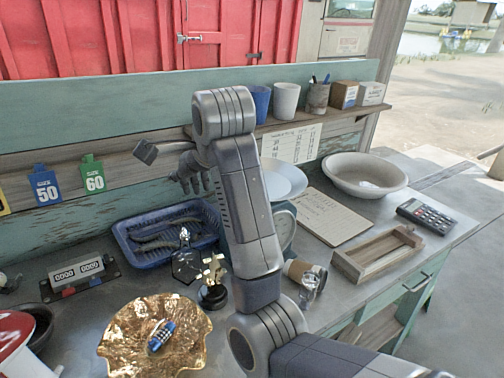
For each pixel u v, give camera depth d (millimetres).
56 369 586
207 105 363
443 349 1625
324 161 1315
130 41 2754
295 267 821
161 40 2893
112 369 572
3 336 406
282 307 430
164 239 959
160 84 834
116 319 667
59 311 725
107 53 2741
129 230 984
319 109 1086
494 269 2159
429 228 1078
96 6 2543
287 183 820
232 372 632
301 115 1078
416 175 3308
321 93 1057
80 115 760
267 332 399
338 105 1162
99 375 611
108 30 2623
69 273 772
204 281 734
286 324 413
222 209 405
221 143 378
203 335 637
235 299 425
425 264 1054
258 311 421
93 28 2600
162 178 973
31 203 791
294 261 836
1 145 699
